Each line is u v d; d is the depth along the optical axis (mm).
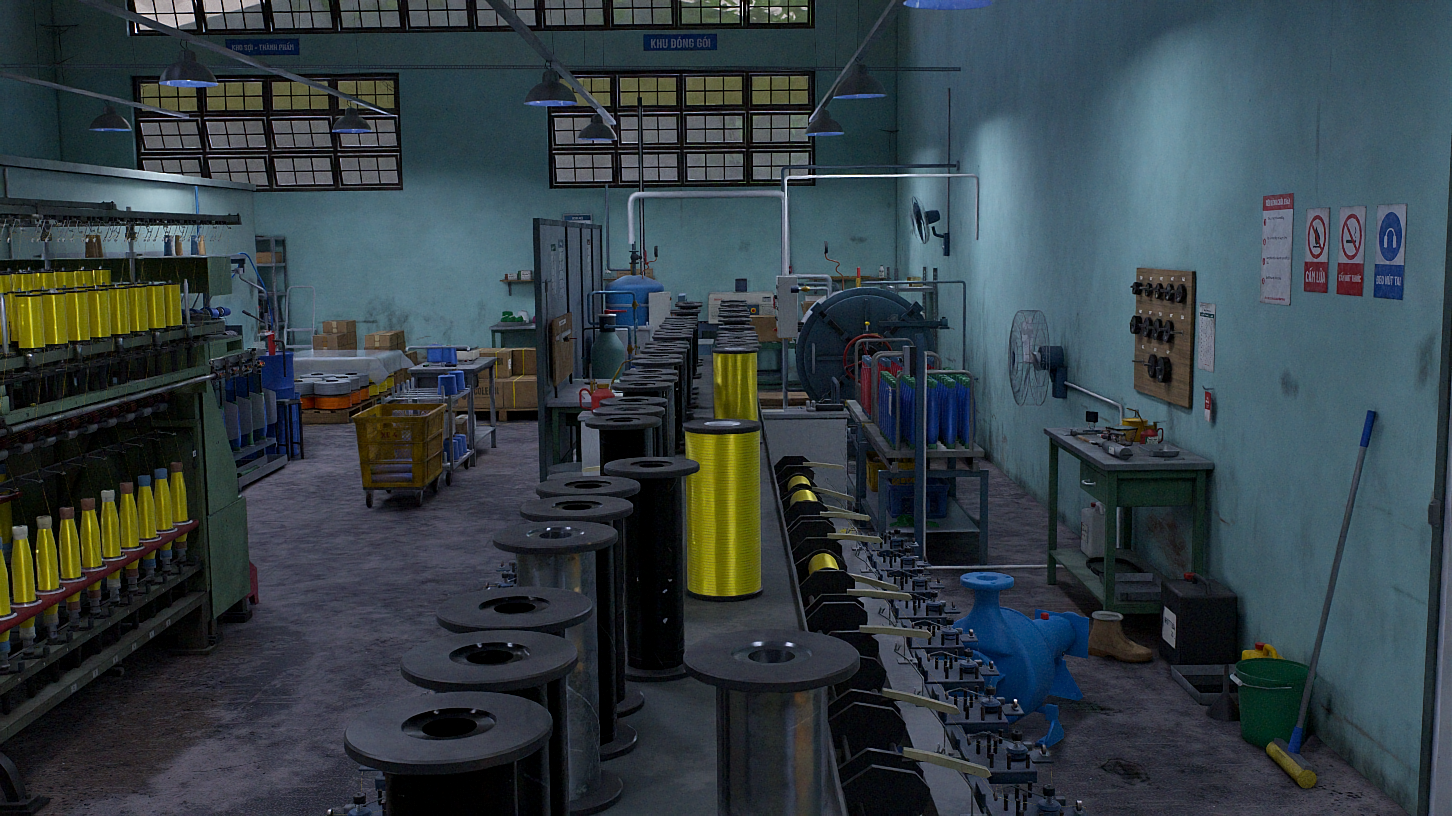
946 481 8141
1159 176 6825
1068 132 8624
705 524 1435
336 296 17394
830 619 2666
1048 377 8489
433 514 9362
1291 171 5230
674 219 17299
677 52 17059
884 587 2986
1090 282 8144
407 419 9473
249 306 12668
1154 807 4445
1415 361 4301
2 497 6006
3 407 4339
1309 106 5061
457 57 17054
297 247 17320
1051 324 9135
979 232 11690
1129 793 4559
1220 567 6036
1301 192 5141
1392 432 4456
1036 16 9466
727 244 17339
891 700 2213
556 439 8712
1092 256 8093
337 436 13187
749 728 629
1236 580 5846
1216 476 6074
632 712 1101
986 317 11418
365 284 17378
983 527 7679
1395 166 4415
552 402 8659
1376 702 4584
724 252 17350
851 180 17252
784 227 11726
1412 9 4291
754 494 1445
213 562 6309
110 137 17150
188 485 6180
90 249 8938
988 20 11182
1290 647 5288
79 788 4688
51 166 8901
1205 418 6132
